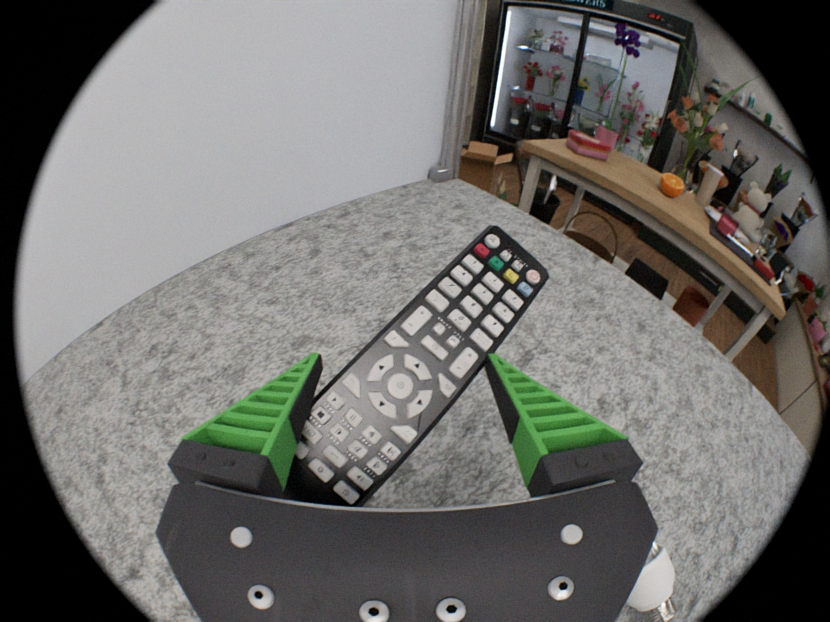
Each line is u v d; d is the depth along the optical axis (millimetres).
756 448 207
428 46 387
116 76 130
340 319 320
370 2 276
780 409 969
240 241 407
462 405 262
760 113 1058
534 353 307
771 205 1326
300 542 52
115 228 241
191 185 300
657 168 1953
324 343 297
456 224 474
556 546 53
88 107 124
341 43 306
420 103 464
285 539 52
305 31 262
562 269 416
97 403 196
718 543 141
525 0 1711
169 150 249
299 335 300
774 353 1358
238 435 87
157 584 102
